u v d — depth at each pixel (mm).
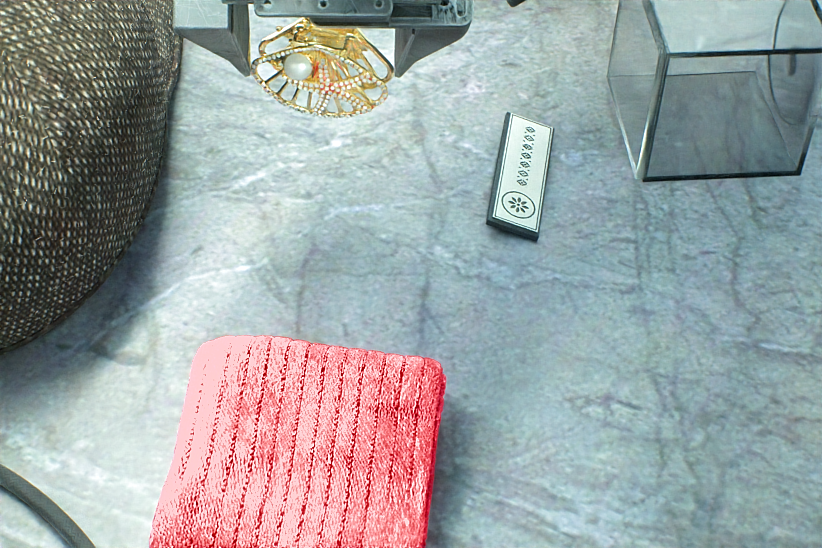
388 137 761
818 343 680
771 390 661
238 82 785
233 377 607
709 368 668
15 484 607
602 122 774
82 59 618
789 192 744
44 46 607
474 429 641
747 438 643
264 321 677
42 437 631
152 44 677
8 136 594
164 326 673
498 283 697
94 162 624
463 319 682
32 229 607
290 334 673
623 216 729
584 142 763
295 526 569
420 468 587
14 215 599
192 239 709
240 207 724
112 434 633
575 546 604
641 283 701
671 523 613
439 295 691
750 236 723
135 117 649
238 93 779
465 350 670
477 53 807
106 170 633
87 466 622
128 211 666
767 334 682
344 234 715
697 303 694
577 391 657
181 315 678
